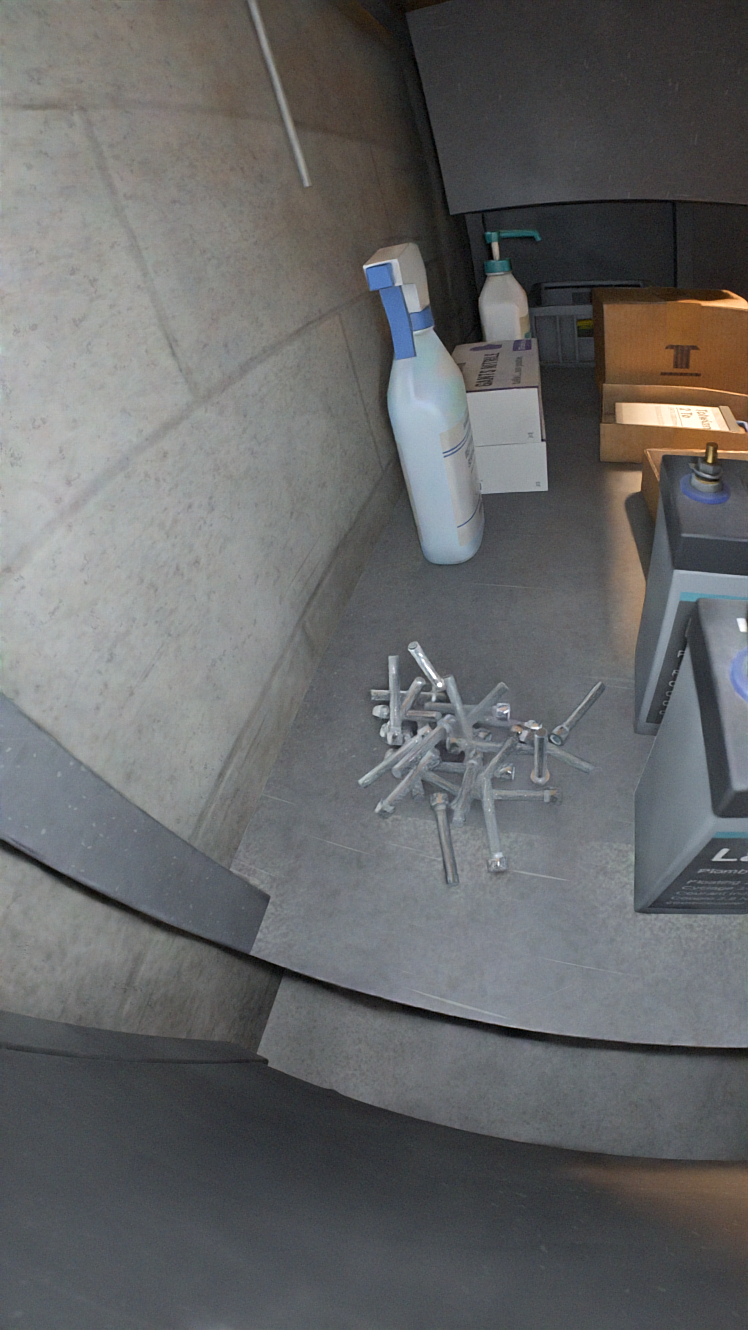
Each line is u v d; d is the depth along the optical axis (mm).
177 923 202
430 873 273
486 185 498
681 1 233
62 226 152
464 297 934
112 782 234
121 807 174
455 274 853
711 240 775
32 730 137
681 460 220
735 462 211
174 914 201
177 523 270
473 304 1025
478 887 261
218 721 320
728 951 201
